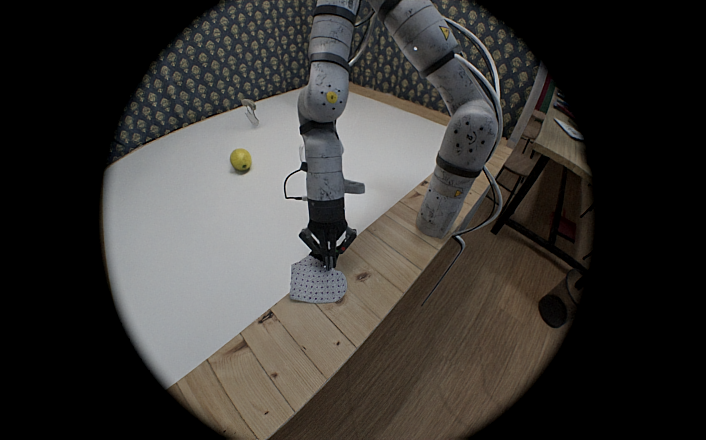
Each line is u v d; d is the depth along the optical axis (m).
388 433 0.791
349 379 0.940
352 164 0.804
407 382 0.930
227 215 0.622
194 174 0.756
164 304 0.436
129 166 0.807
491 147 0.374
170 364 0.355
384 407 0.862
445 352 1.015
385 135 0.962
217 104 1.112
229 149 0.871
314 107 0.331
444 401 0.869
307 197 0.420
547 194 1.861
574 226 1.556
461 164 0.418
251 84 1.186
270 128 0.997
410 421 0.821
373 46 1.245
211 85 1.035
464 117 0.363
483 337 1.056
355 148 0.881
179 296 0.452
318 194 0.395
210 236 0.569
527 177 1.176
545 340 1.012
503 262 1.366
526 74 0.788
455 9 0.828
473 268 1.338
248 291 0.470
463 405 0.850
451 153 0.417
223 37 0.948
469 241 1.483
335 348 0.399
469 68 0.337
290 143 0.902
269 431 0.302
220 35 0.932
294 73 1.346
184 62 0.880
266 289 0.474
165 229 0.581
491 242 1.478
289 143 0.902
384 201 0.672
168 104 0.939
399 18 0.325
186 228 0.585
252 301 0.455
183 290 0.462
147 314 0.416
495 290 1.234
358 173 0.767
